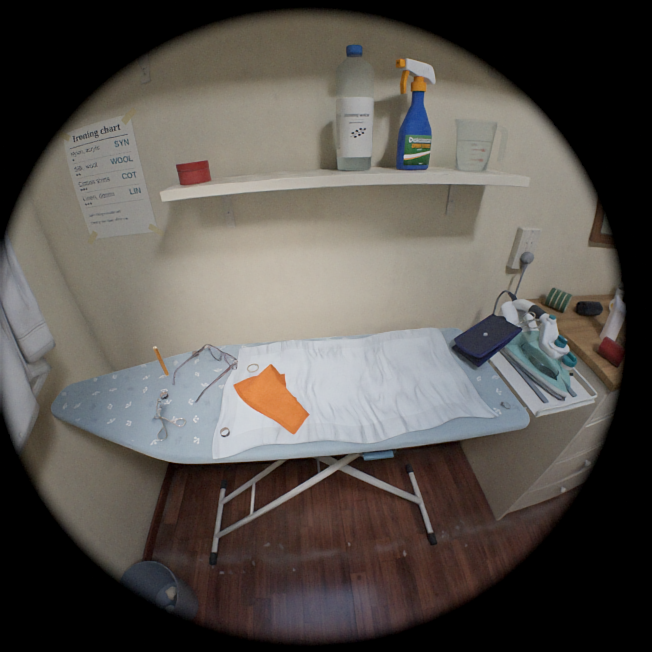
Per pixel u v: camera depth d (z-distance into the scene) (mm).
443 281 885
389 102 599
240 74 550
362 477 986
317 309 917
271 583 978
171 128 600
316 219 752
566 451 771
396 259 833
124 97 544
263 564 1038
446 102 598
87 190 654
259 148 644
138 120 581
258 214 735
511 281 899
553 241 819
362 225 768
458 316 969
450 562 988
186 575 992
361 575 988
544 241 818
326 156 664
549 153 660
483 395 630
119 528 901
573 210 757
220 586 965
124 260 777
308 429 582
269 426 594
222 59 527
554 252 842
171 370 759
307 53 533
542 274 889
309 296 887
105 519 839
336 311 926
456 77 563
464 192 727
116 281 812
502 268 869
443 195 730
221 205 714
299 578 992
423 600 881
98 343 939
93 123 564
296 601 921
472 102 596
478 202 744
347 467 950
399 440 554
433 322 978
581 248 835
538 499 1021
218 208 718
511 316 744
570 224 785
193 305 879
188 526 1164
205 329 934
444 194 729
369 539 1101
